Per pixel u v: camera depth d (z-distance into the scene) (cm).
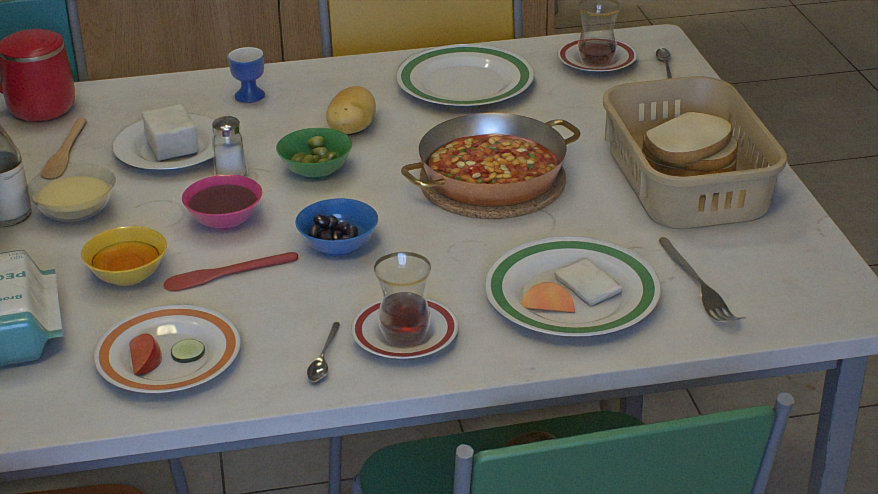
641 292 158.9
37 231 174.7
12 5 217.0
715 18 402.8
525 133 186.8
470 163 180.5
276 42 347.0
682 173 177.4
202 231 174.0
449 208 176.1
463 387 148.1
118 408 146.4
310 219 171.2
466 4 228.3
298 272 166.2
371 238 171.9
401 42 228.7
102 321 159.0
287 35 346.6
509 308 156.7
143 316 157.0
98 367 149.5
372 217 170.1
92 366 152.3
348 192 180.9
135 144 190.2
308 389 148.4
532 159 182.0
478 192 173.6
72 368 152.1
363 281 164.5
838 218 315.1
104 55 340.8
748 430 135.7
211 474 250.5
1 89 199.5
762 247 168.6
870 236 308.9
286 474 250.1
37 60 192.6
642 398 250.6
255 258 168.9
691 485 140.4
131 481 249.4
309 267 167.1
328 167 181.0
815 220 173.3
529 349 153.2
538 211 176.2
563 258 165.5
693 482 140.0
